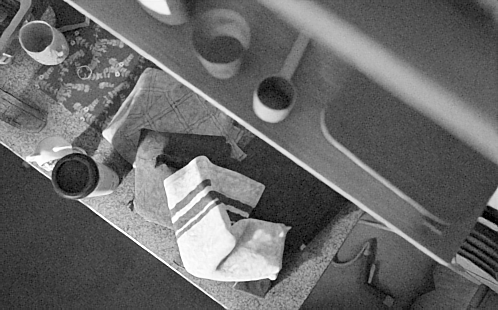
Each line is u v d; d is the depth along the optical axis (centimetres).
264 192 84.1
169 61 48.7
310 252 86.3
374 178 47.3
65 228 170.4
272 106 47.5
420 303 163.0
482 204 47.1
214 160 82.6
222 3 49.7
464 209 38.2
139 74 90.4
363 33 14.8
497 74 14.7
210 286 85.2
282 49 49.1
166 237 86.3
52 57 85.2
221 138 82.9
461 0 14.7
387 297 165.7
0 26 91.1
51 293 167.1
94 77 90.2
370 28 14.9
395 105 39.5
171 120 82.4
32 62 90.6
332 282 169.2
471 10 14.8
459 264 102.8
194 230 77.7
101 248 169.6
